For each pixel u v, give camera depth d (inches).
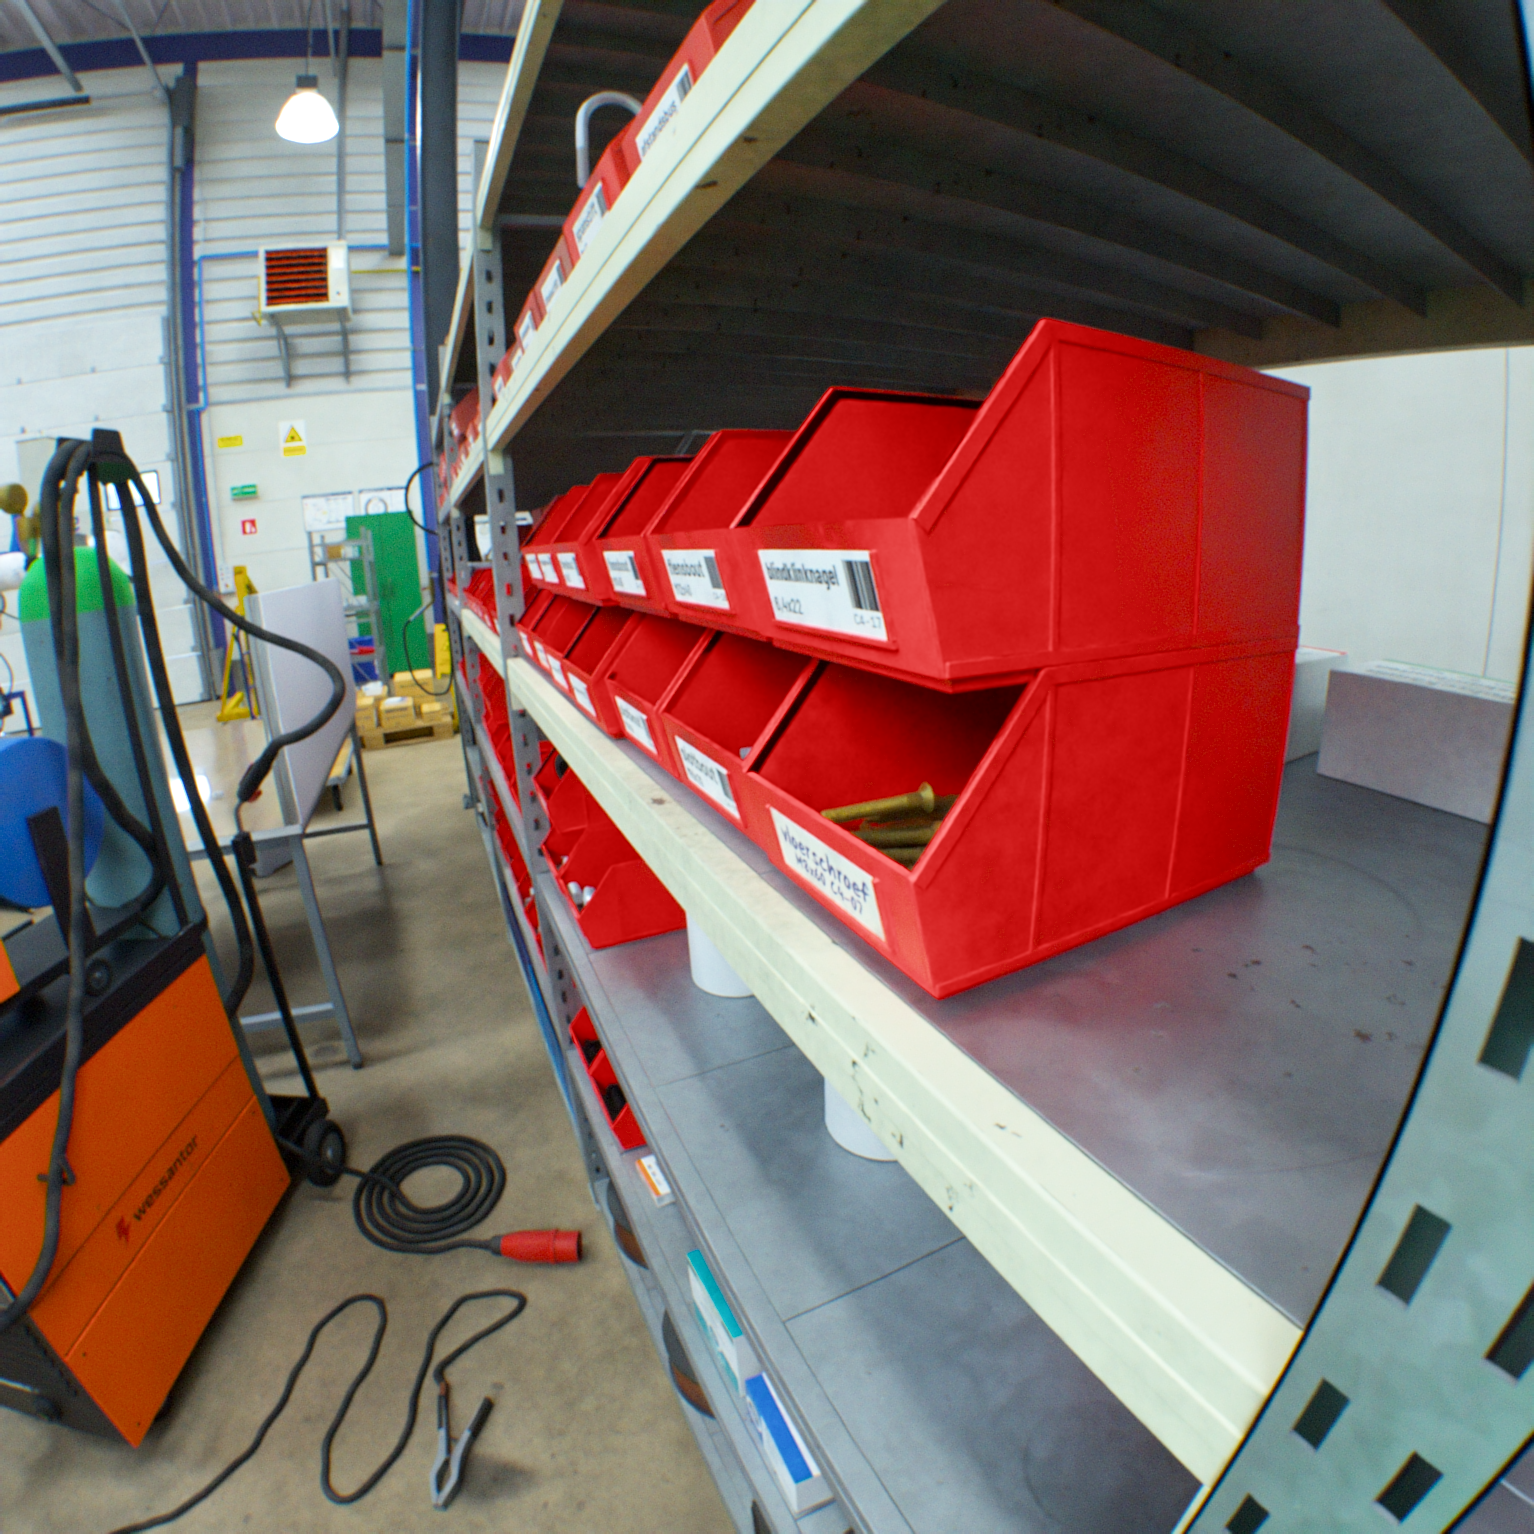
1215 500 11.34
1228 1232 6.68
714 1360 31.98
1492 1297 3.22
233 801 77.63
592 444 55.01
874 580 10.20
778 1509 24.75
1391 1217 3.91
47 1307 29.43
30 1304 27.66
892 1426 16.72
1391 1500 4.76
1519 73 7.45
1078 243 18.52
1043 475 9.72
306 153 279.01
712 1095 30.54
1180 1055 9.55
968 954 11.13
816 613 12.26
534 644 41.61
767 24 8.57
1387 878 13.72
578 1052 56.47
